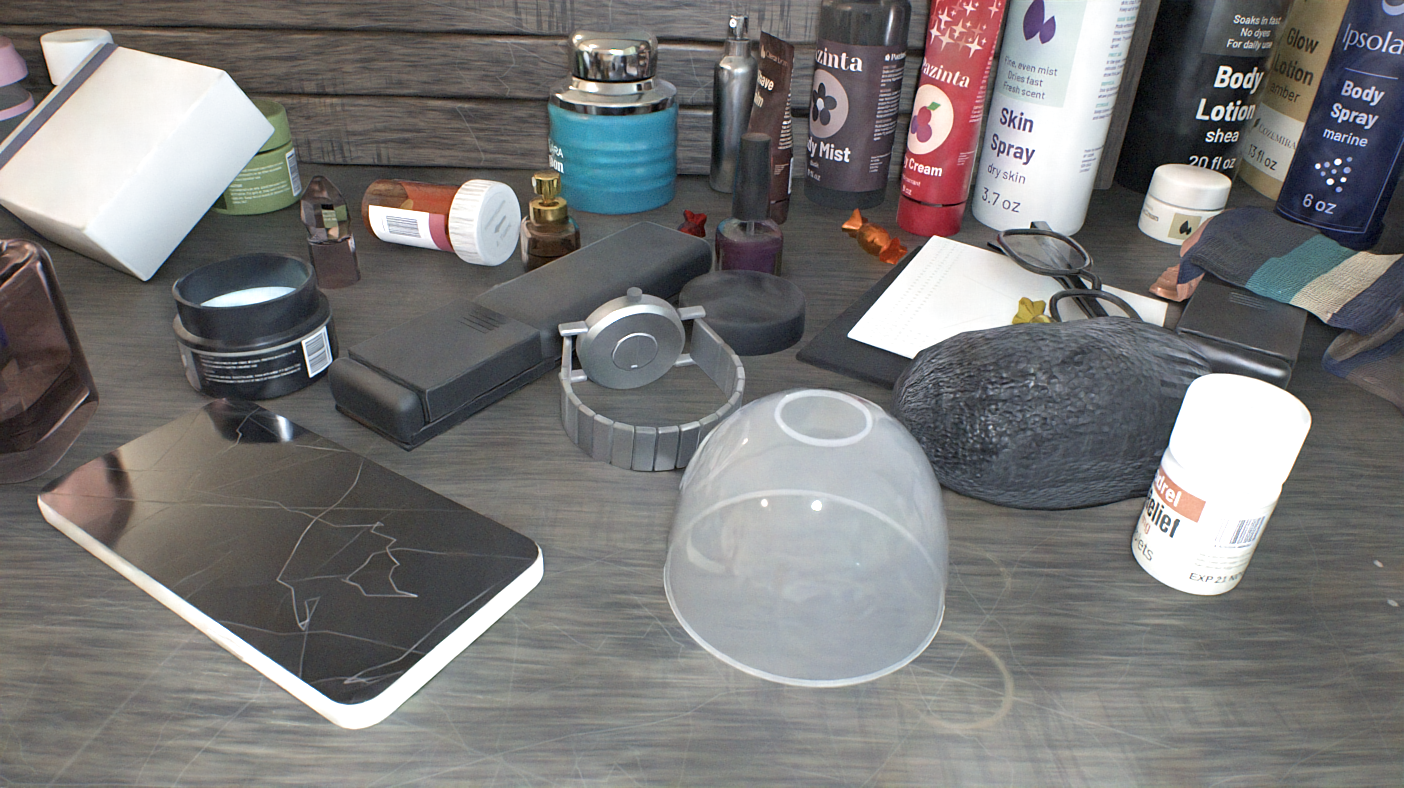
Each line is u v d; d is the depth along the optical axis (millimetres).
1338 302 377
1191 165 542
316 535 263
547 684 231
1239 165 557
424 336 337
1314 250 420
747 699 229
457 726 219
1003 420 270
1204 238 417
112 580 256
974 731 223
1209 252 408
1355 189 481
